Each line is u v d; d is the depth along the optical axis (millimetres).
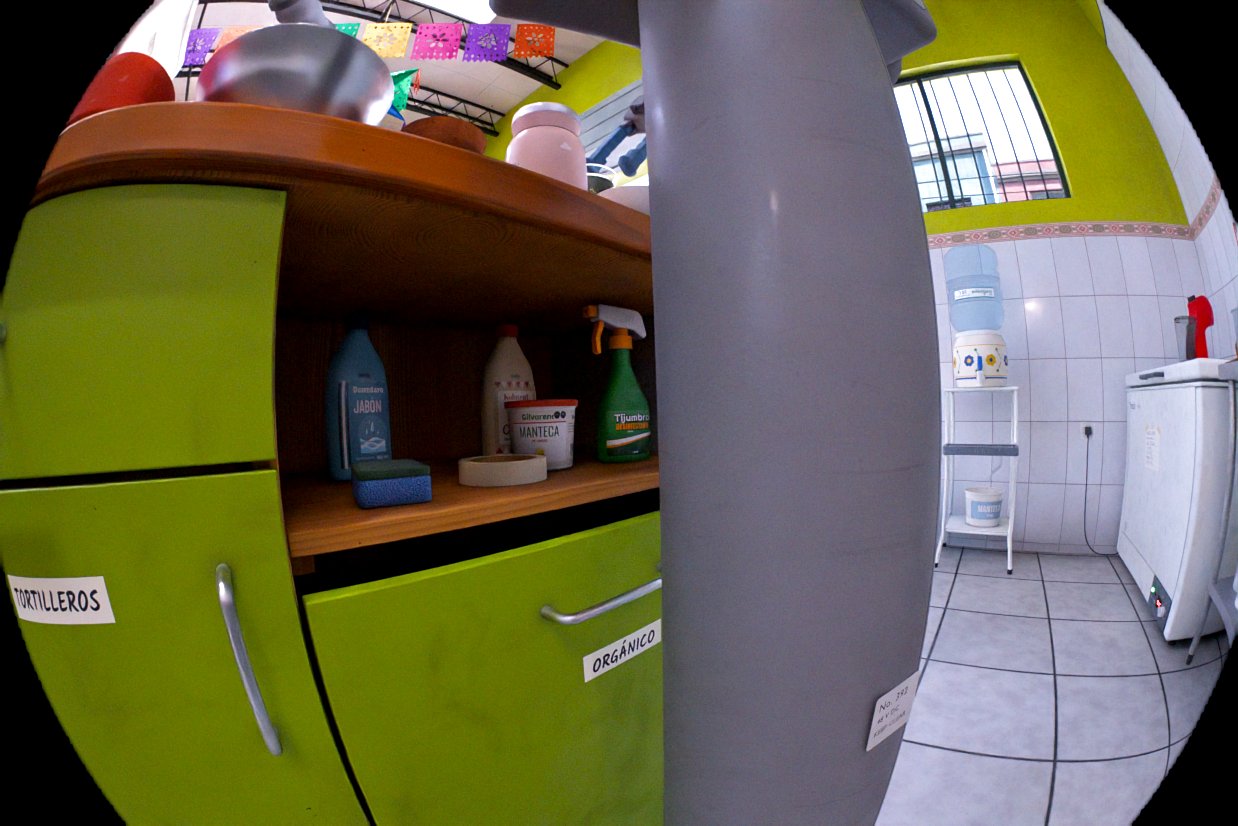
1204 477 573
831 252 164
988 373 1650
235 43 185
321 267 404
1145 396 1091
